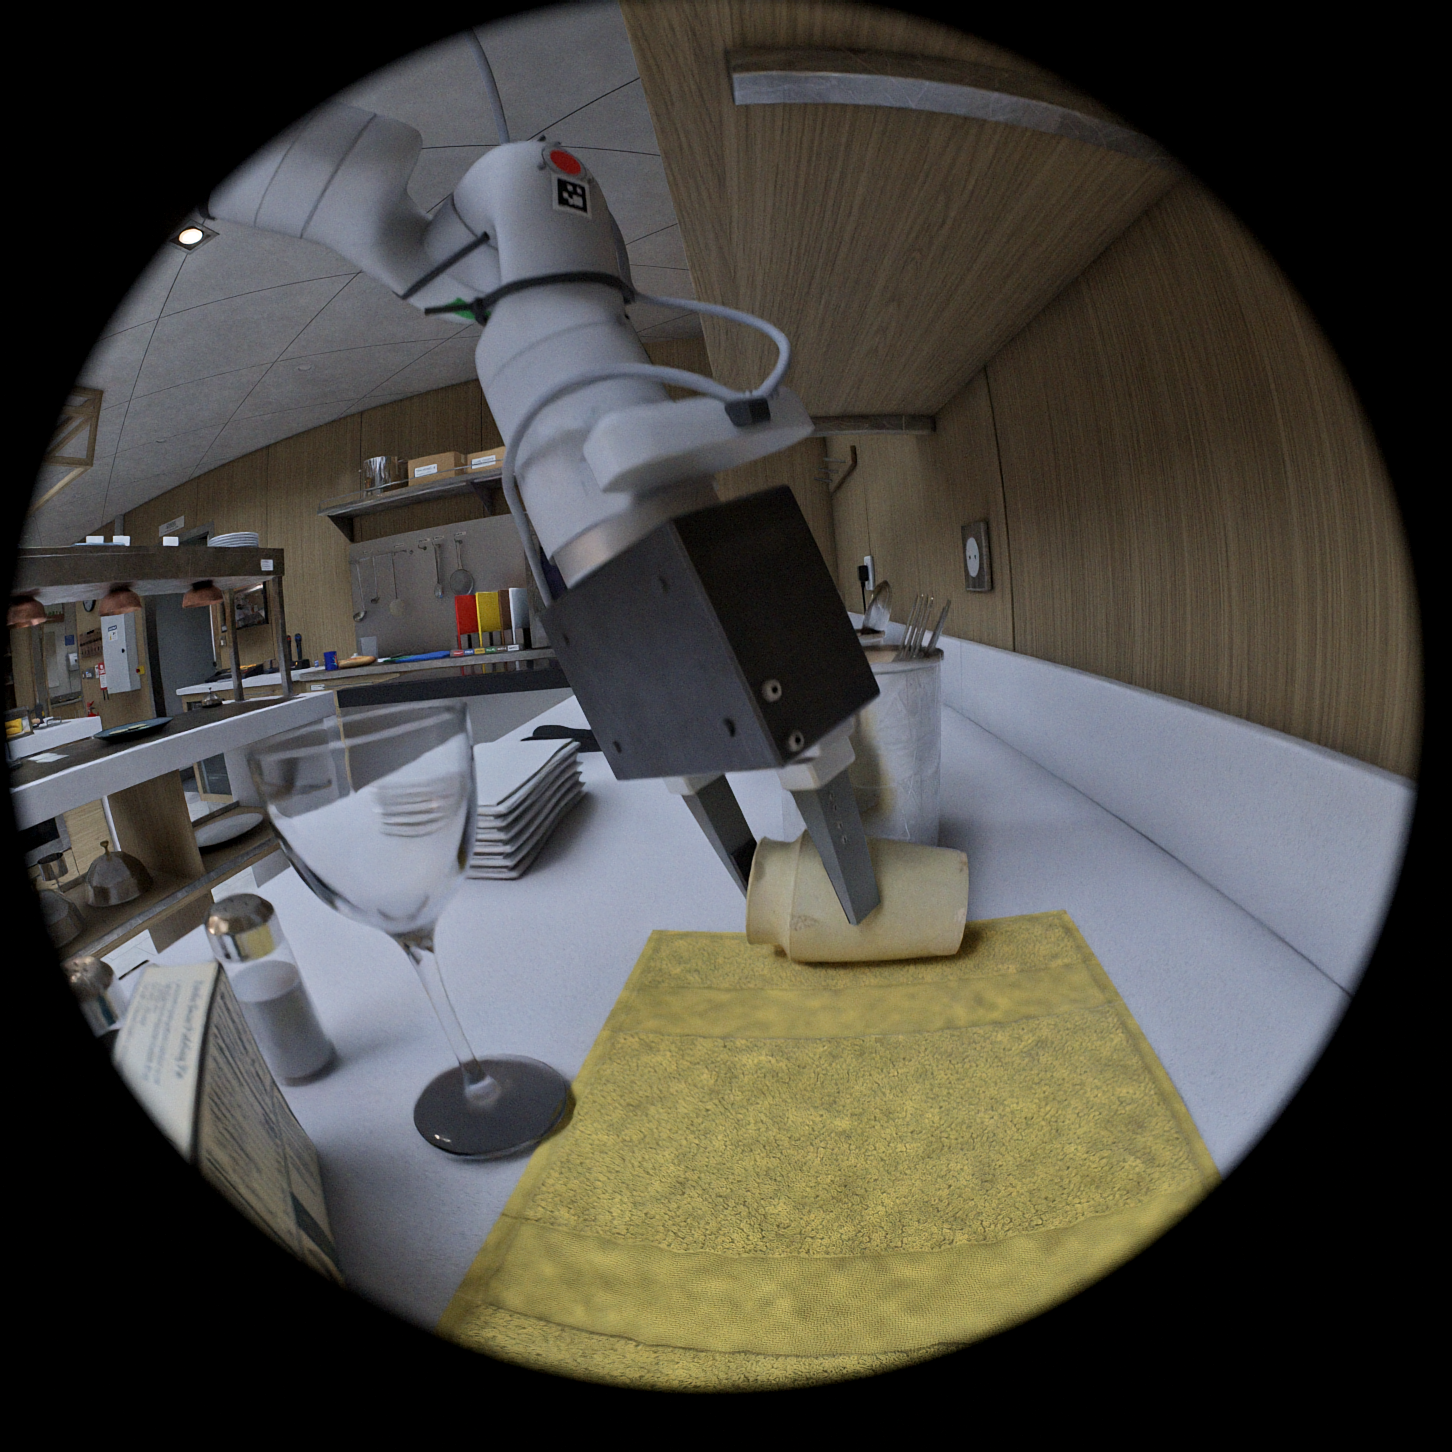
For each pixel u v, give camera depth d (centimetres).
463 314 24.8
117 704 393.0
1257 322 18.8
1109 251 30.3
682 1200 14.6
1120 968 23.3
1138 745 37.6
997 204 28.0
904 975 26.5
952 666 85.4
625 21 13.5
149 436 246.5
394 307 218.5
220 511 357.4
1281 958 18.9
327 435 344.3
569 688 169.5
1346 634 17.8
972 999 23.6
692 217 32.0
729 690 20.5
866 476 145.2
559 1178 15.5
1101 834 38.6
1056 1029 20.2
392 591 356.5
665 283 246.1
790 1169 15.7
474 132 116.3
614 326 22.1
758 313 48.7
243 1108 10.0
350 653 364.9
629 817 53.6
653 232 198.4
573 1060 22.6
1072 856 36.3
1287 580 22.1
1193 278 22.7
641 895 38.6
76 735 173.5
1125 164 19.6
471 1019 25.2
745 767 21.6
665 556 20.0
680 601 20.4
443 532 349.0
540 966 30.2
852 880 24.0
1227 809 26.7
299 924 33.0
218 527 359.4
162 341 159.6
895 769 37.1
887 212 31.1
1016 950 26.7
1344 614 17.8
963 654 79.8
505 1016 25.6
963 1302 9.0
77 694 561.3
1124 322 32.1
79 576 88.8
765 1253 12.2
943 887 25.7
